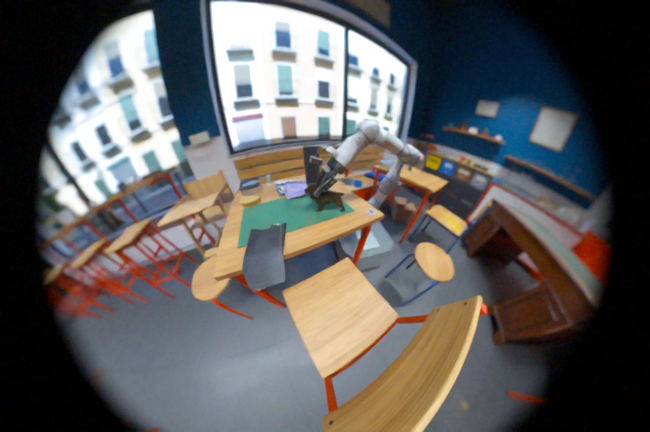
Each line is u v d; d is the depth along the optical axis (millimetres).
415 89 1254
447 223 834
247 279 283
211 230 1163
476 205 1225
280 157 1113
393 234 1366
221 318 607
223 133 808
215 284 468
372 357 474
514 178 719
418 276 903
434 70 1043
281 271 328
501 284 566
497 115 633
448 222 836
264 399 259
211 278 489
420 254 625
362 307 424
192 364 286
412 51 788
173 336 367
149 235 663
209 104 557
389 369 138
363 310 413
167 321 427
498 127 698
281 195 646
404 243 1242
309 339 329
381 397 82
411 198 2140
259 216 487
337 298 462
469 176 1204
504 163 804
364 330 349
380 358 461
